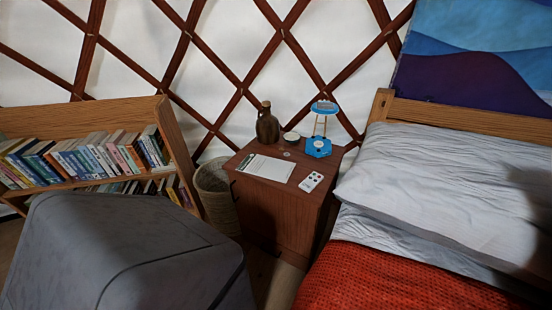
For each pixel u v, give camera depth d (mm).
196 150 1224
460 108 683
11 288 354
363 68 870
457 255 496
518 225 372
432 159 503
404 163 505
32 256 336
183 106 1057
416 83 751
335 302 419
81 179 944
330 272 477
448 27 616
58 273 293
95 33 828
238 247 474
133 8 824
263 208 818
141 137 885
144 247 323
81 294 262
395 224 500
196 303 363
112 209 403
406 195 456
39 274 317
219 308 454
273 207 777
